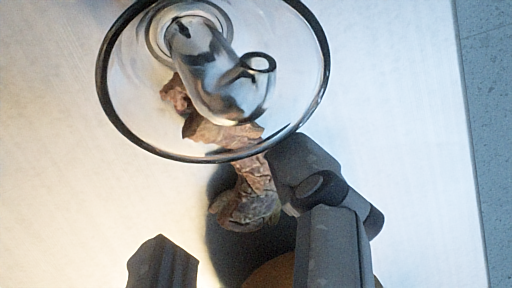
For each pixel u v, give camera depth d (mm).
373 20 215
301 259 114
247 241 253
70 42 194
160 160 224
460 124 248
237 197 226
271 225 239
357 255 116
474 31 1282
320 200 128
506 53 1330
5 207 218
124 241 238
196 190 234
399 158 250
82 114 207
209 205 235
